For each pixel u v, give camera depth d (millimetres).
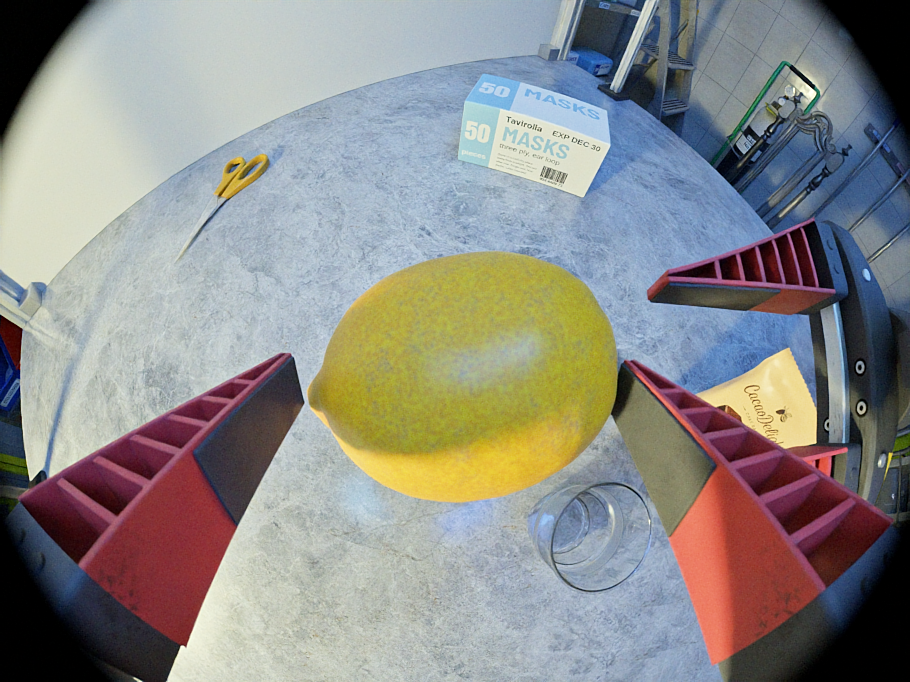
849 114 536
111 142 253
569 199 408
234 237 341
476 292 75
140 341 276
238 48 296
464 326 70
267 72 362
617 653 196
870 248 748
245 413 68
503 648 202
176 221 346
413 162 409
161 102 276
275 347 294
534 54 632
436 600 219
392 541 238
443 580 227
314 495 246
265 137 422
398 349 71
